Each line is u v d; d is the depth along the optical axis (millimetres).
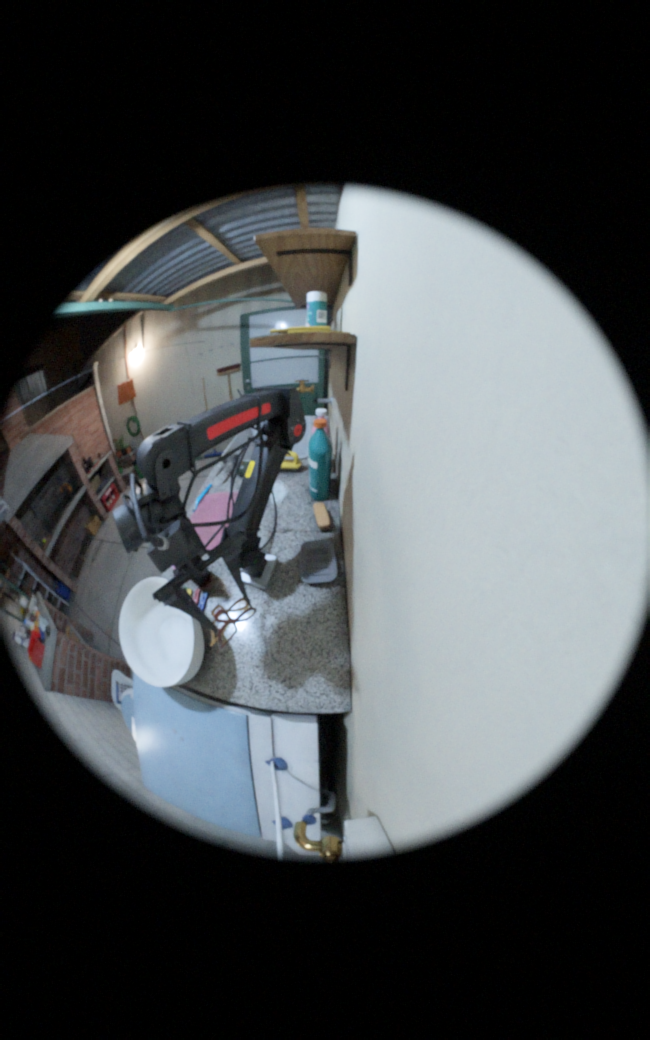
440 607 97
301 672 347
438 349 68
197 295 661
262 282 782
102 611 885
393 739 89
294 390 296
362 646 284
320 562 532
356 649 327
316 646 391
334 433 848
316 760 159
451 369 66
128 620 273
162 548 131
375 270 71
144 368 1246
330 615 443
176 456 187
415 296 54
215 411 219
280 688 316
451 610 85
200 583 451
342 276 225
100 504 1586
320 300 297
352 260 105
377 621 222
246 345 1451
